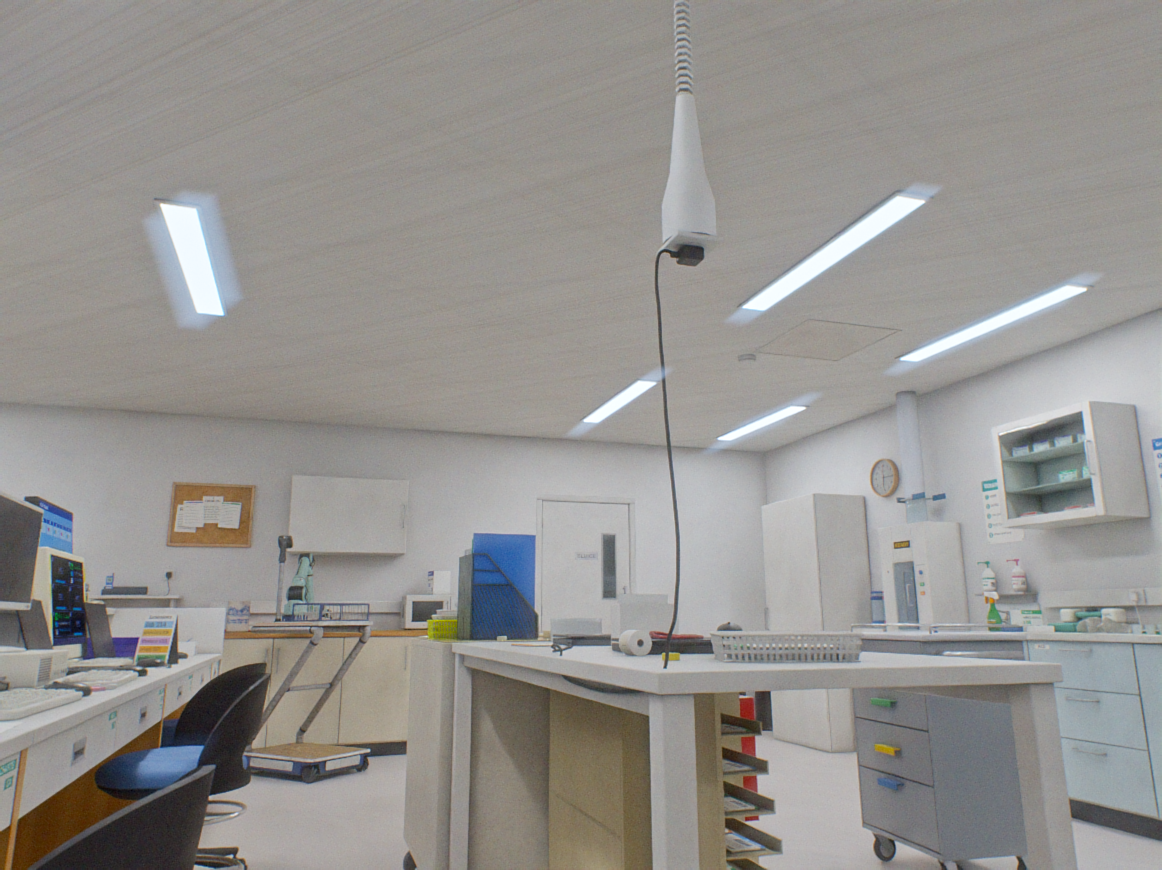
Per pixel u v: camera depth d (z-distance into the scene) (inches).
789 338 194.29
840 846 144.45
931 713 123.06
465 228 139.27
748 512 319.57
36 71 99.89
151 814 31.26
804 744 256.43
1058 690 167.59
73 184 125.31
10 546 97.47
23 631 107.76
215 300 168.51
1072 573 193.22
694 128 55.73
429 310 175.95
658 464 311.70
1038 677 53.40
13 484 244.95
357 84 102.03
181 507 257.01
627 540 302.28
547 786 108.42
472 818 104.75
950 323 185.49
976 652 123.84
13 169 121.27
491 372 220.12
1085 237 144.25
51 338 192.73
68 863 28.45
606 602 295.00
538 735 109.37
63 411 252.86
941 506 233.99
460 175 122.75
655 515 307.09
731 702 88.04
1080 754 162.22
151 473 256.90
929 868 131.98
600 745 89.33
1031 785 53.12
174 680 120.25
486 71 99.66
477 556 116.86
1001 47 96.30
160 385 231.03
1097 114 109.27
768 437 300.65
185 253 147.08
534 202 130.72
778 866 132.82
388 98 104.74
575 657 63.61
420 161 119.00
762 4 89.18
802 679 48.14
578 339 194.53
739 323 184.58
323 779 207.67
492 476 290.58
